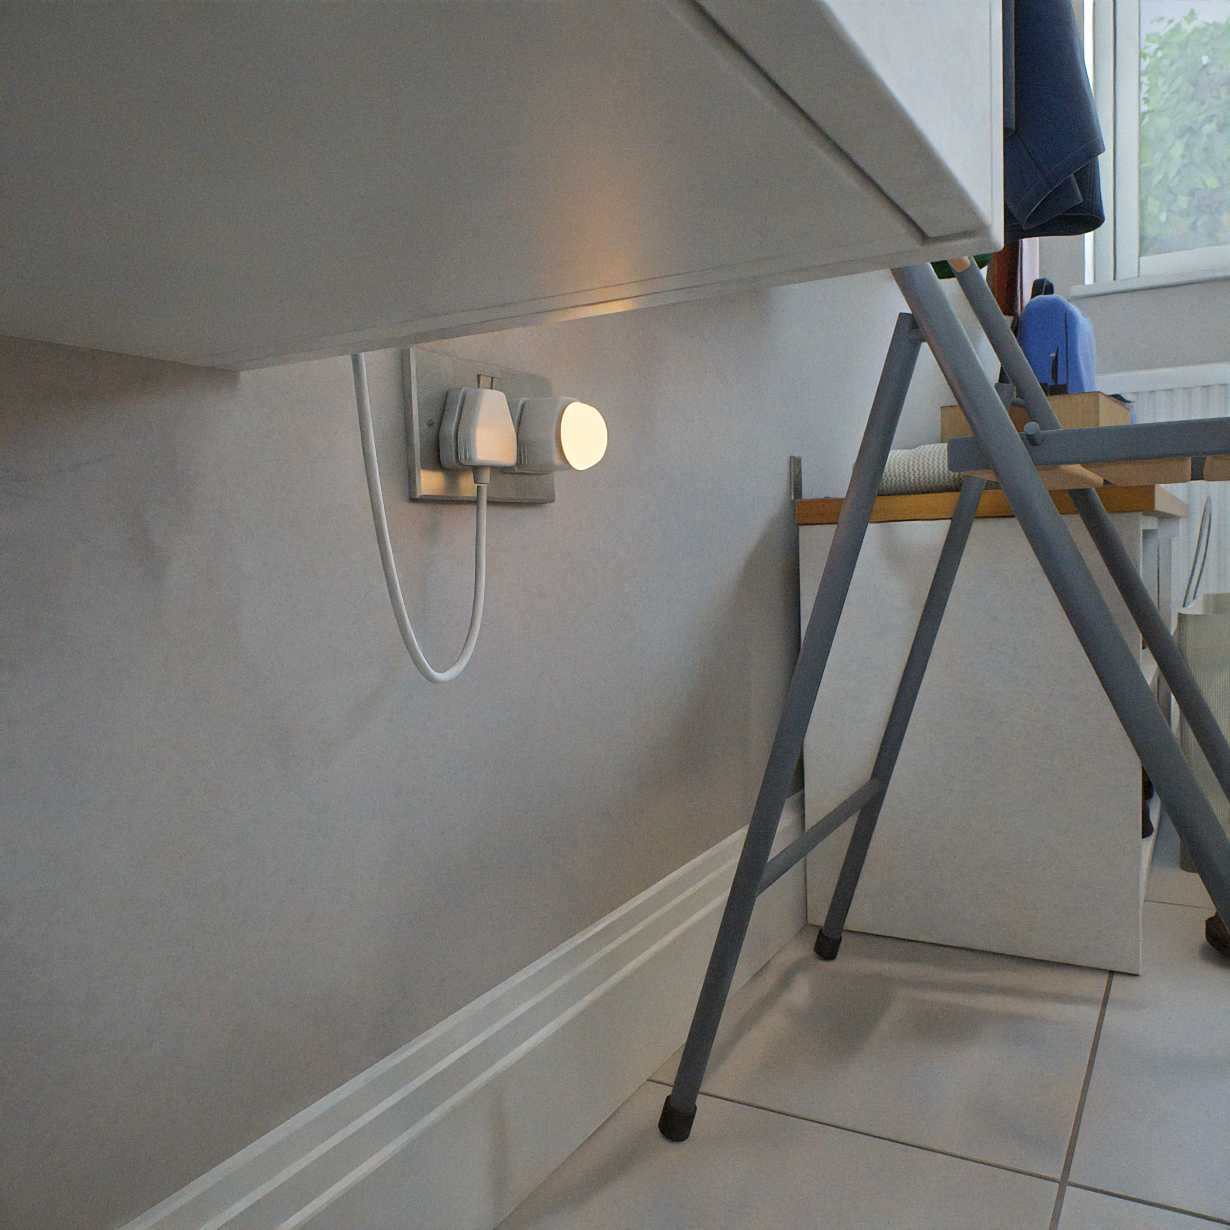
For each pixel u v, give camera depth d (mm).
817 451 1244
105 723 447
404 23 178
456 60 192
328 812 560
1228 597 1624
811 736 1141
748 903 712
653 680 883
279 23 176
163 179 247
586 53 191
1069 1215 656
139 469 460
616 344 825
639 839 863
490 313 399
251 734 514
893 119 232
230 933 504
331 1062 562
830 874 1143
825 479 1270
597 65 196
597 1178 712
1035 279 2003
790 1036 905
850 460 1357
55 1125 428
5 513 409
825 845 1143
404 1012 613
